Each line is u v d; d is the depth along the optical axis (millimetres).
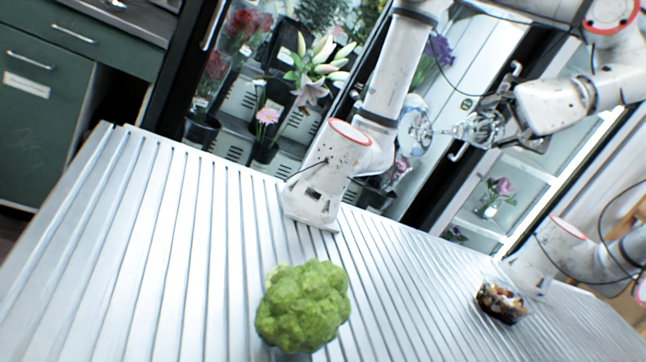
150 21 1510
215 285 689
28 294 522
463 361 839
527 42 1687
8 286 518
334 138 948
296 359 638
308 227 1009
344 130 971
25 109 1453
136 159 918
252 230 875
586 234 2197
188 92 1522
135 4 1498
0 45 1349
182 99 1530
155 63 1452
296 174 988
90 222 675
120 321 550
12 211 1669
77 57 1403
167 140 1038
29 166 1549
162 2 1748
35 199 1613
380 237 1155
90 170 809
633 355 1286
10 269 539
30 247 581
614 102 755
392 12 1011
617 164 1999
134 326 554
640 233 1087
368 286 905
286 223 966
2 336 466
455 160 1839
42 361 463
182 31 1414
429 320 906
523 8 758
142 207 769
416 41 1009
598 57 787
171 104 1532
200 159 1056
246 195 987
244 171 1088
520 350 984
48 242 618
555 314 1267
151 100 1506
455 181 1895
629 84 745
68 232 636
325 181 979
